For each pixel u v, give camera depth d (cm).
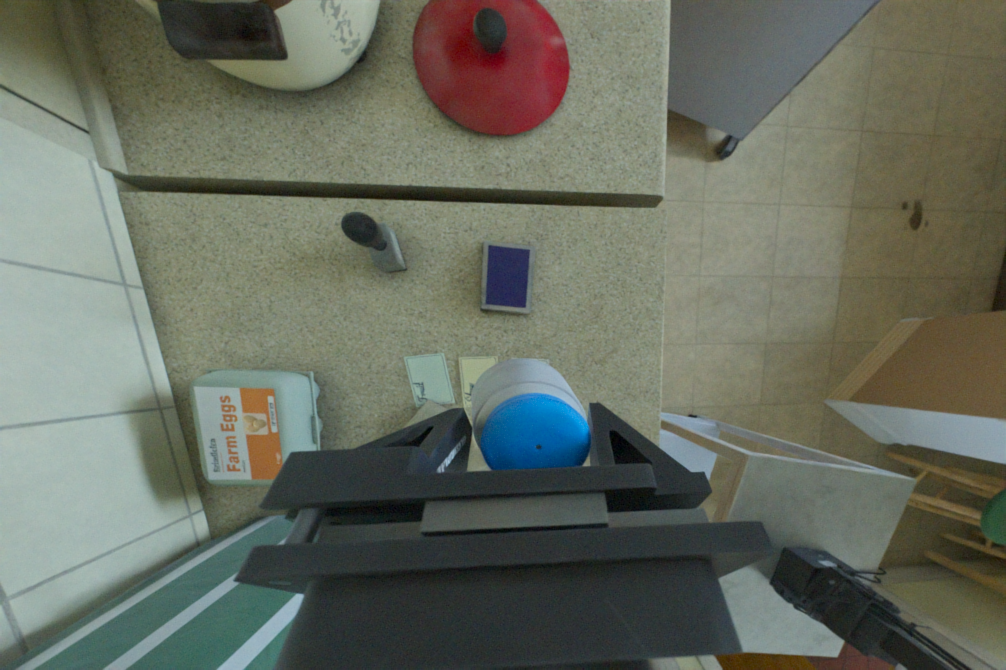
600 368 46.2
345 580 6.8
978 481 129.7
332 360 42.1
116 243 35.8
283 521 42.9
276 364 41.5
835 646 71.2
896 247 141.8
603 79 39.3
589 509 7.7
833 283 141.9
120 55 34.0
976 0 125.8
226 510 44.3
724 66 94.9
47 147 30.8
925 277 146.1
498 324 43.5
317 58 32.0
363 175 38.5
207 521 44.3
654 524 8.0
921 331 136.8
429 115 38.1
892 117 130.9
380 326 41.9
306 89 35.0
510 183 40.4
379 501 7.7
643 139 41.1
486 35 33.3
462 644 6.1
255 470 37.0
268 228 38.5
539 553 6.8
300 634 6.2
